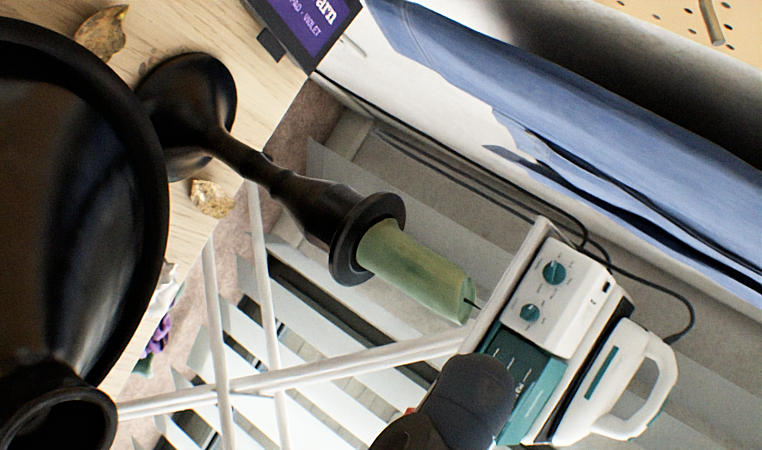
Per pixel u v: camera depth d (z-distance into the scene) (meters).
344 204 0.424
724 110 0.590
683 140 0.537
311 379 1.542
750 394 1.406
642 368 1.560
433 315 1.872
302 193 0.438
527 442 1.314
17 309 0.315
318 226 0.426
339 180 1.970
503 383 0.163
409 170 2.009
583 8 0.569
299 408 1.816
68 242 0.357
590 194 0.954
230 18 0.512
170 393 1.563
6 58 0.344
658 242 0.896
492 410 0.160
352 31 1.157
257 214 1.781
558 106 0.606
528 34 0.704
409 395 1.719
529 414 1.252
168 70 0.482
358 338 1.981
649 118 0.551
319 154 1.985
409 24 0.672
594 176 0.767
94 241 0.382
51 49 0.349
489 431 0.160
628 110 0.560
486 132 1.334
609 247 1.747
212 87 0.509
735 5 0.385
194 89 0.495
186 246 0.580
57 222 0.351
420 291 0.399
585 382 1.316
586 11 0.571
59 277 0.344
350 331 1.996
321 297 2.079
